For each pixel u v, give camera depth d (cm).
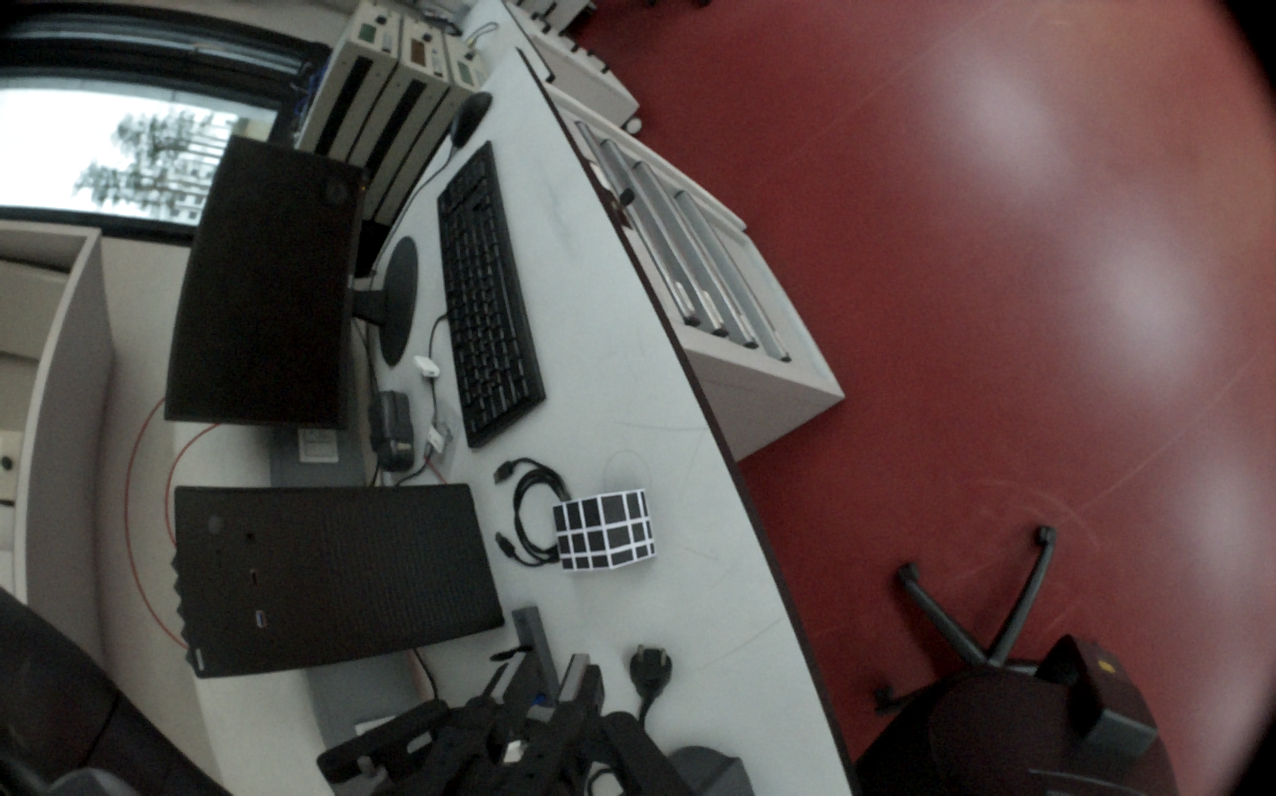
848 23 102.7
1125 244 55.2
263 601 31.5
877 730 90.2
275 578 33.5
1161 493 48.1
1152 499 50.0
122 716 6.4
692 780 27.3
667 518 36.7
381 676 61.5
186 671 41.0
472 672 56.7
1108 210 57.5
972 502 84.6
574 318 45.6
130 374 53.1
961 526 85.8
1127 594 51.0
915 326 96.9
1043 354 73.8
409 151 92.9
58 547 23.2
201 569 28.0
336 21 165.7
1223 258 30.7
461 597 47.5
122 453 47.4
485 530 54.5
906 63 92.0
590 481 42.7
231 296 52.5
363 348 100.8
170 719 33.9
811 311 116.4
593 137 71.3
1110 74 45.9
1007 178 77.1
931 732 29.0
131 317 56.0
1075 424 67.5
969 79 79.5
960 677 41.5
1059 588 65.3
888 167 100.0
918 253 95.9
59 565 22.5
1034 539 72.3
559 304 47.3
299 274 62.2
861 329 106.8
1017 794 14.9
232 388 51.4
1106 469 60.6
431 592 45.1
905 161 96.5
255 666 27.7
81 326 32.4
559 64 123.5
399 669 64.4
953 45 80.4
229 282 52.3
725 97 136.0
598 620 41.0
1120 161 51.7
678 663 34.7
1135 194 50.4
